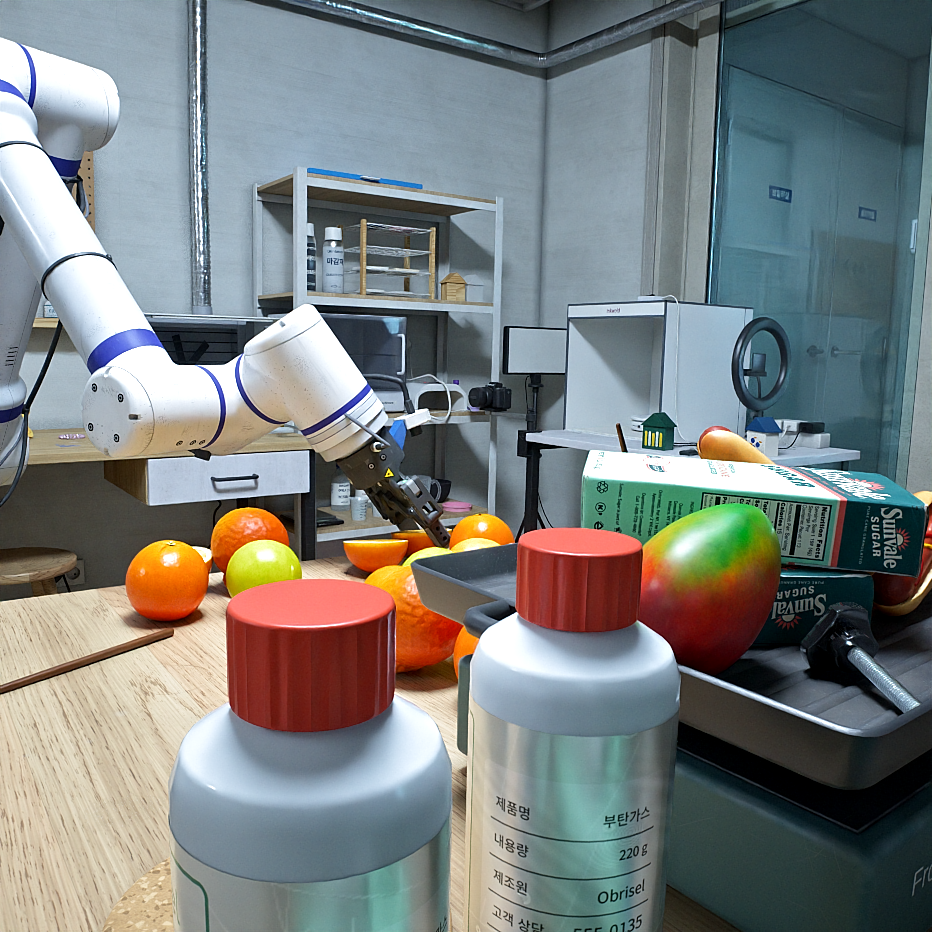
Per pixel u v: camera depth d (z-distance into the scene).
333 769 0.177
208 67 2.536
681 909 0.404
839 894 0.327
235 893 0.172
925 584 0.478
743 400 2.263
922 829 0.344
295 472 2.223
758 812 0.357
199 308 2.532
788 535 0.427
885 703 0.357
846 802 0.354
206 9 2.446
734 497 0.429
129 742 0.562
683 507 0.436
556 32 3.220
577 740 0.239
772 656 0.410
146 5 2.408
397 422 1.051
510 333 2.987
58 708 0.611
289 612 0.187
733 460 0.544
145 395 0.875
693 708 0.341
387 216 2.959
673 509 0.437
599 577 0.248
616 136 3.003
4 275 1.245
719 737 0.335
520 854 0.250
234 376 0.988
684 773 0.388
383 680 0.191
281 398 0.970
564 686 0.240
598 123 3.072
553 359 3.119
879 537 0.418
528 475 2.608
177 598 0.787
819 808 0.349
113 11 2.360
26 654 0.715
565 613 0.249
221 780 0.177
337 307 2.864
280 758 0.178
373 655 0.186
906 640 0.438
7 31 2.215
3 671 0.676
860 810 0.348
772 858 0.351
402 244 3.009
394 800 0.178
